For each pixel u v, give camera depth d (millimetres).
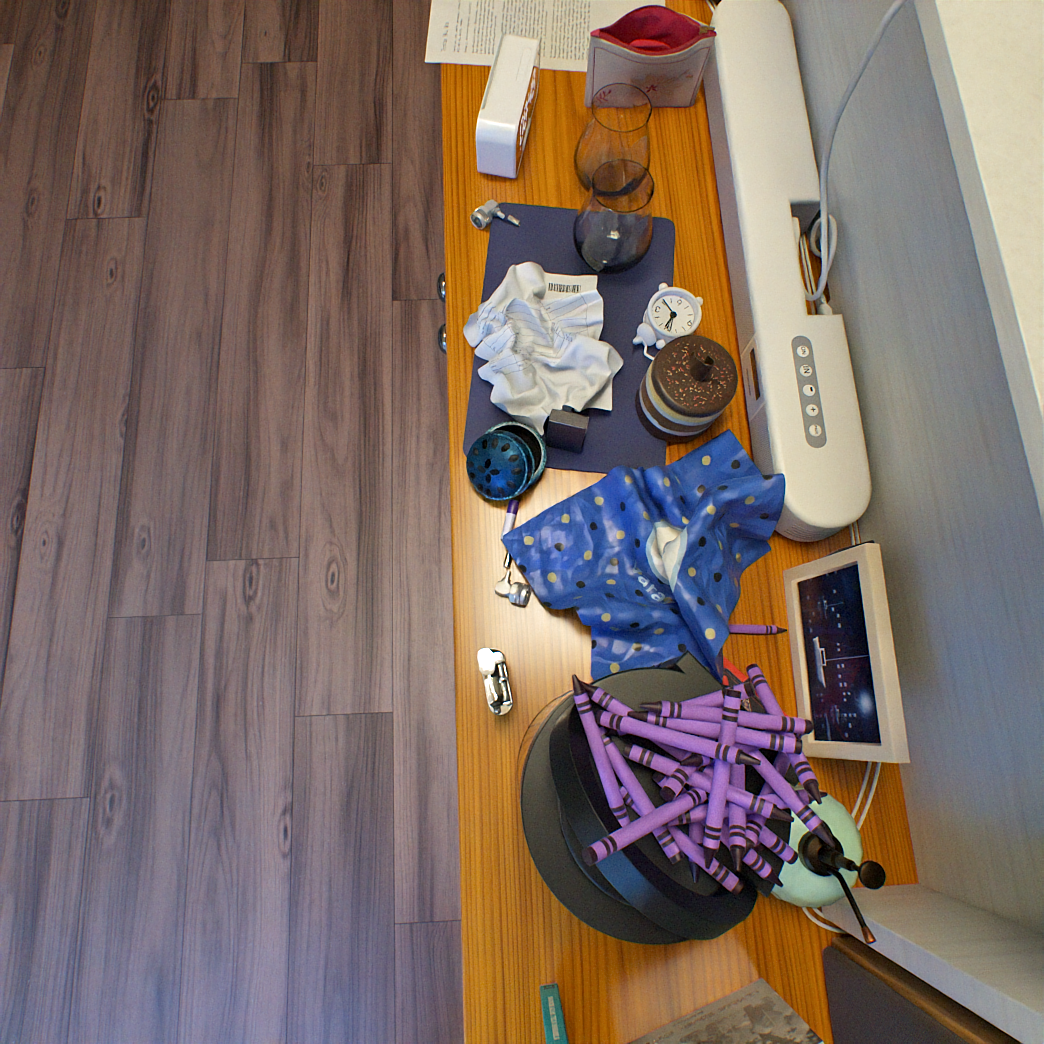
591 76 812
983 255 393
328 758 1361
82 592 1431
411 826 1333
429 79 1783
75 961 1261
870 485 667
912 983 514
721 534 670
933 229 582
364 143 1728
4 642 1401
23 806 1325
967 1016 456
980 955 458
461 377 759
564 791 371
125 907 1285
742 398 760
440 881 1310
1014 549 505
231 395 1549
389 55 1799
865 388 701
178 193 1679
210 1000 1250
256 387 1555
